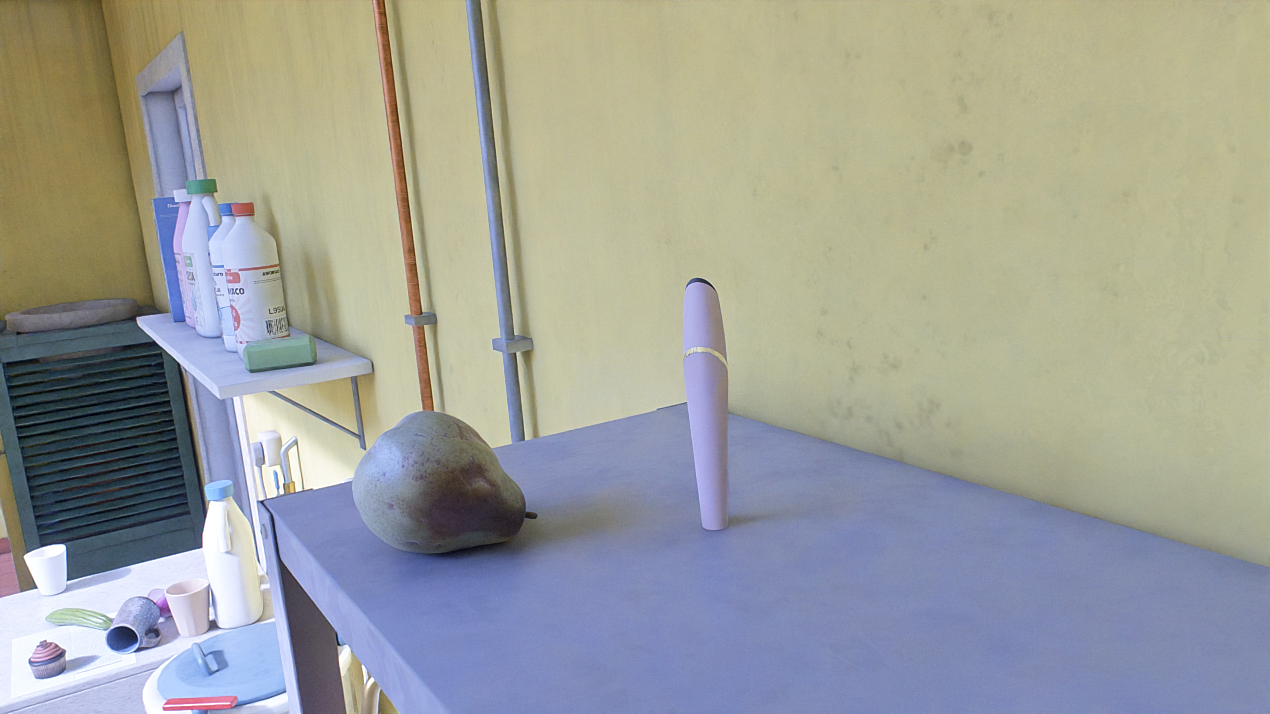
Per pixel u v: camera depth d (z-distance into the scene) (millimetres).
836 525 502
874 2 573
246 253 1585
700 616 414
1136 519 489
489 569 479
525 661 387
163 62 2717
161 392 4044
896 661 367
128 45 3374
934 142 554
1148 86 447
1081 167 481
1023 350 528
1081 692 338
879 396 625
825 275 648
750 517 521
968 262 548
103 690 1902
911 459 611
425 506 467
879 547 471
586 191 894
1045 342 516
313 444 2020
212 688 1666
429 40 1142
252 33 1855
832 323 650
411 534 475
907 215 580
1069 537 466
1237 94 416
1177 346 456
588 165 883
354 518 565
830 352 656
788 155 658
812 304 663
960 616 397
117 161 3939
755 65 670
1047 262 506
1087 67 470
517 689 367
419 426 484
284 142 1793
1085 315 493
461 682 375
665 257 804
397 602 450
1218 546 456
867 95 590
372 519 478
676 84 750
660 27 755
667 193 786
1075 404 507
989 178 527
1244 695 329
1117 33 455
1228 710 321
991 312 541
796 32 632
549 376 1026
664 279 811
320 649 644
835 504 531
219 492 2047
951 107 540
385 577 479
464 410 1253
